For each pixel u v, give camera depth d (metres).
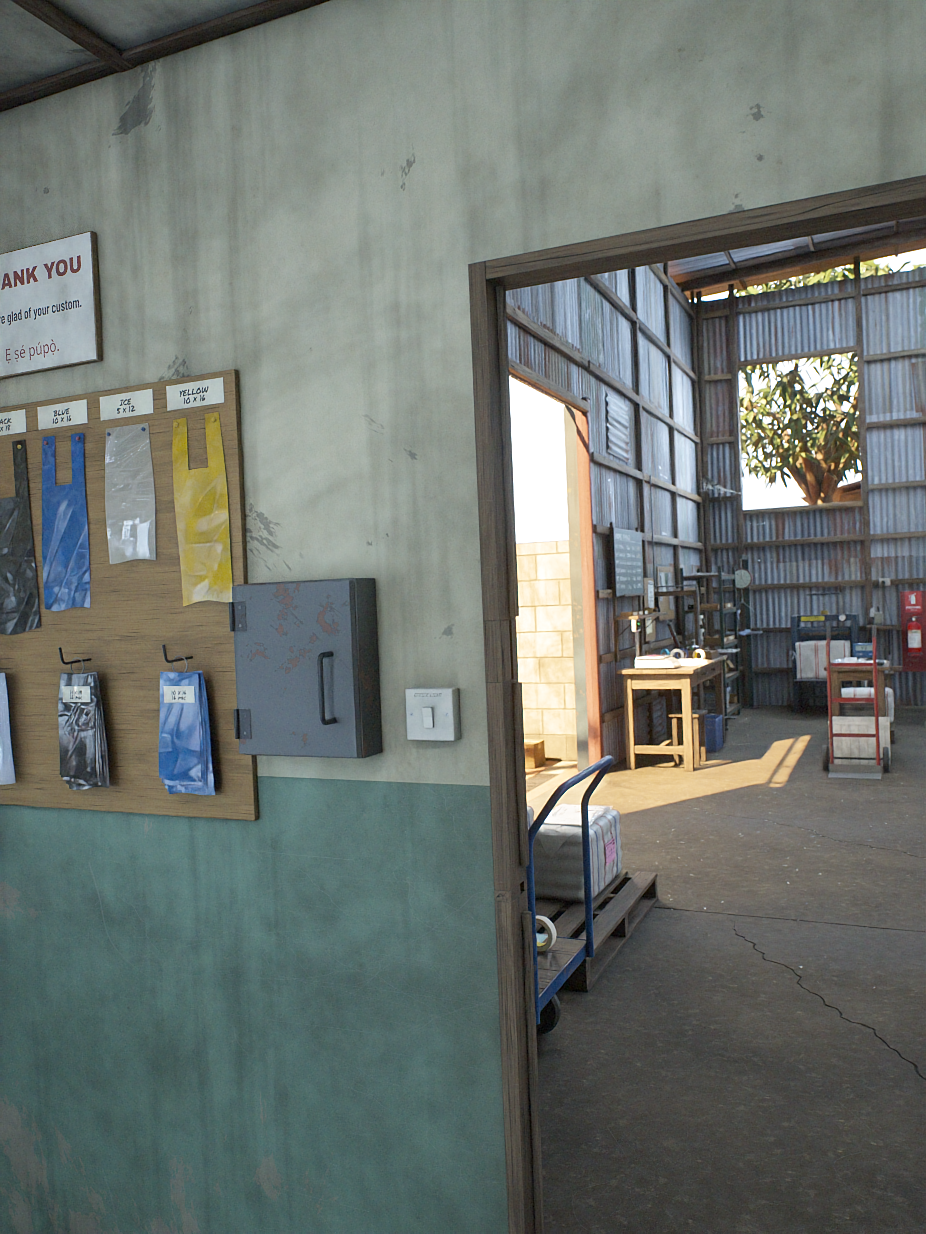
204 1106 1.866
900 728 9.977
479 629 1.601
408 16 1.616
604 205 1.493
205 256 1.801
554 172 1.524
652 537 9.904
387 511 1.663
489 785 1.602
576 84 1.504
